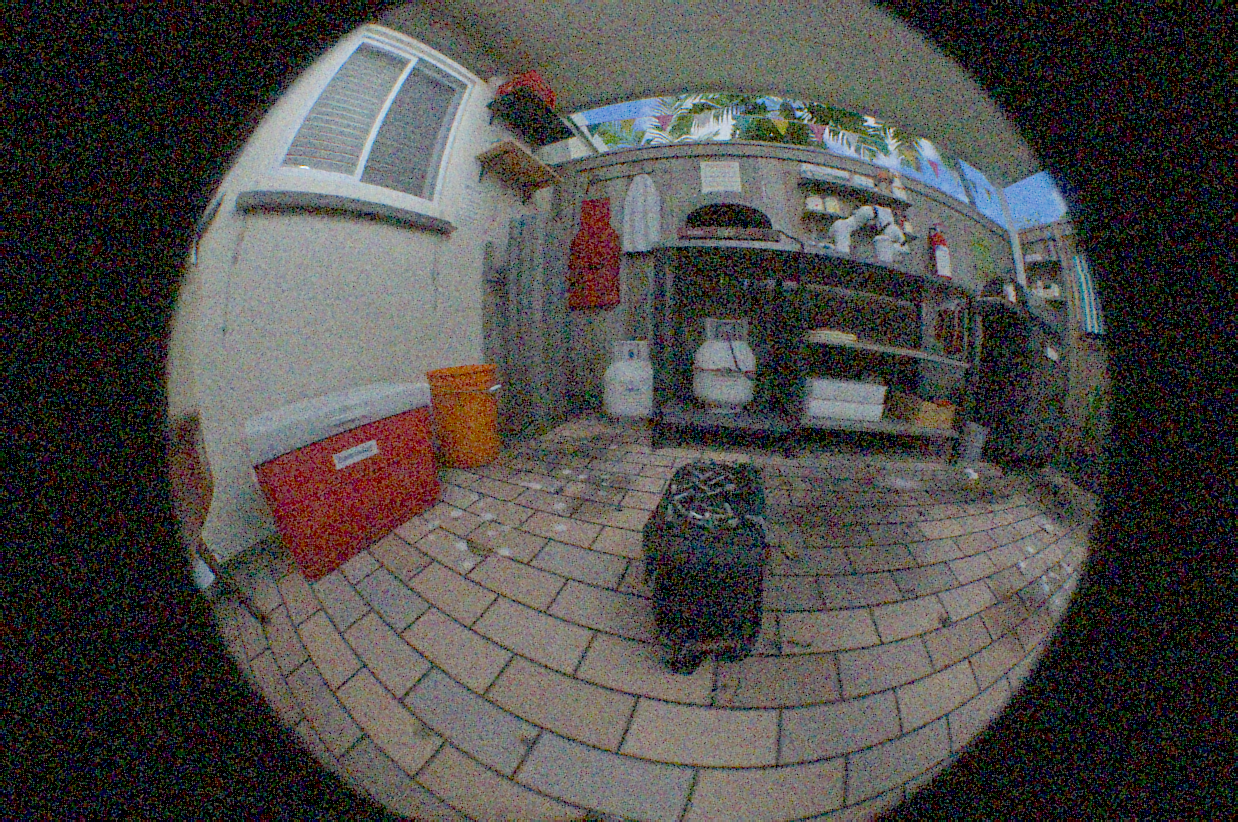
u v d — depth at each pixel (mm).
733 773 136
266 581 180
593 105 1407
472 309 1252
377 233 656
